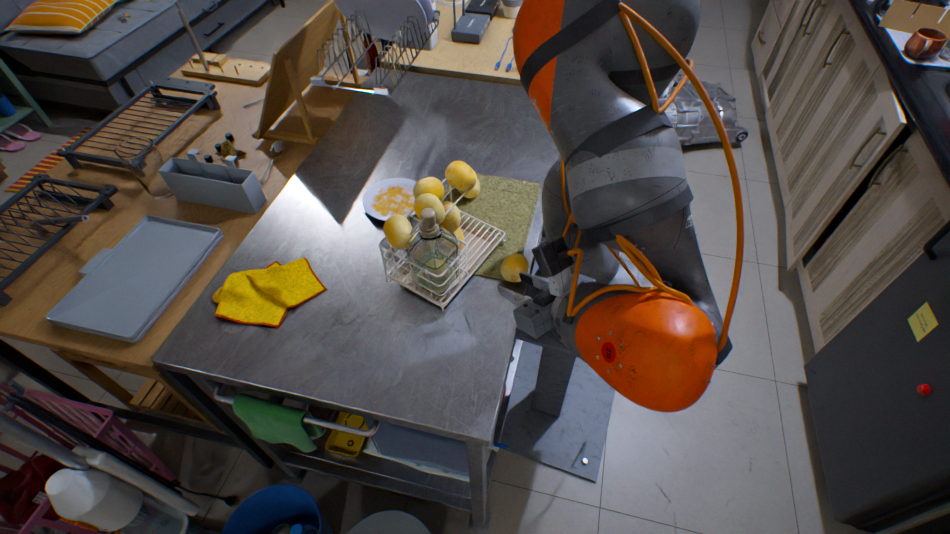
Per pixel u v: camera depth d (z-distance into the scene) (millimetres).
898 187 1501
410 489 1423
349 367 960
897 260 1443
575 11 548
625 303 546
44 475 1378
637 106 543
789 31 2637
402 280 1061
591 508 1541
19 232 1245
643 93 647
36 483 1365
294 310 1047
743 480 1597
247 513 1308
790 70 2518
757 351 1905
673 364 480
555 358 1430
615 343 526
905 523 1261
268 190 1352
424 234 922
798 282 2125
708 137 2625
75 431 978
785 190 2299
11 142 2709
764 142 2769
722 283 2119
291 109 1607
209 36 3244
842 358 1553
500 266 1123
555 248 640
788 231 2139
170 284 1118
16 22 2515
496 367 961
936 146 1340
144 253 1178
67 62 2524
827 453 1539
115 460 1061
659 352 486
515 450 1643
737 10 3873
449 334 1010
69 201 1315
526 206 1252
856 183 1659
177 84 1593
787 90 2506
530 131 1467
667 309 514
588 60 554
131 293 1101
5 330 1059
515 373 1825
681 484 1588
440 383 939
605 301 572
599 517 1524
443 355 978
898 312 1343
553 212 993
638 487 1581
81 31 2538
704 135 2619
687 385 483
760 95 3082
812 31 2344
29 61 2583
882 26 1768
